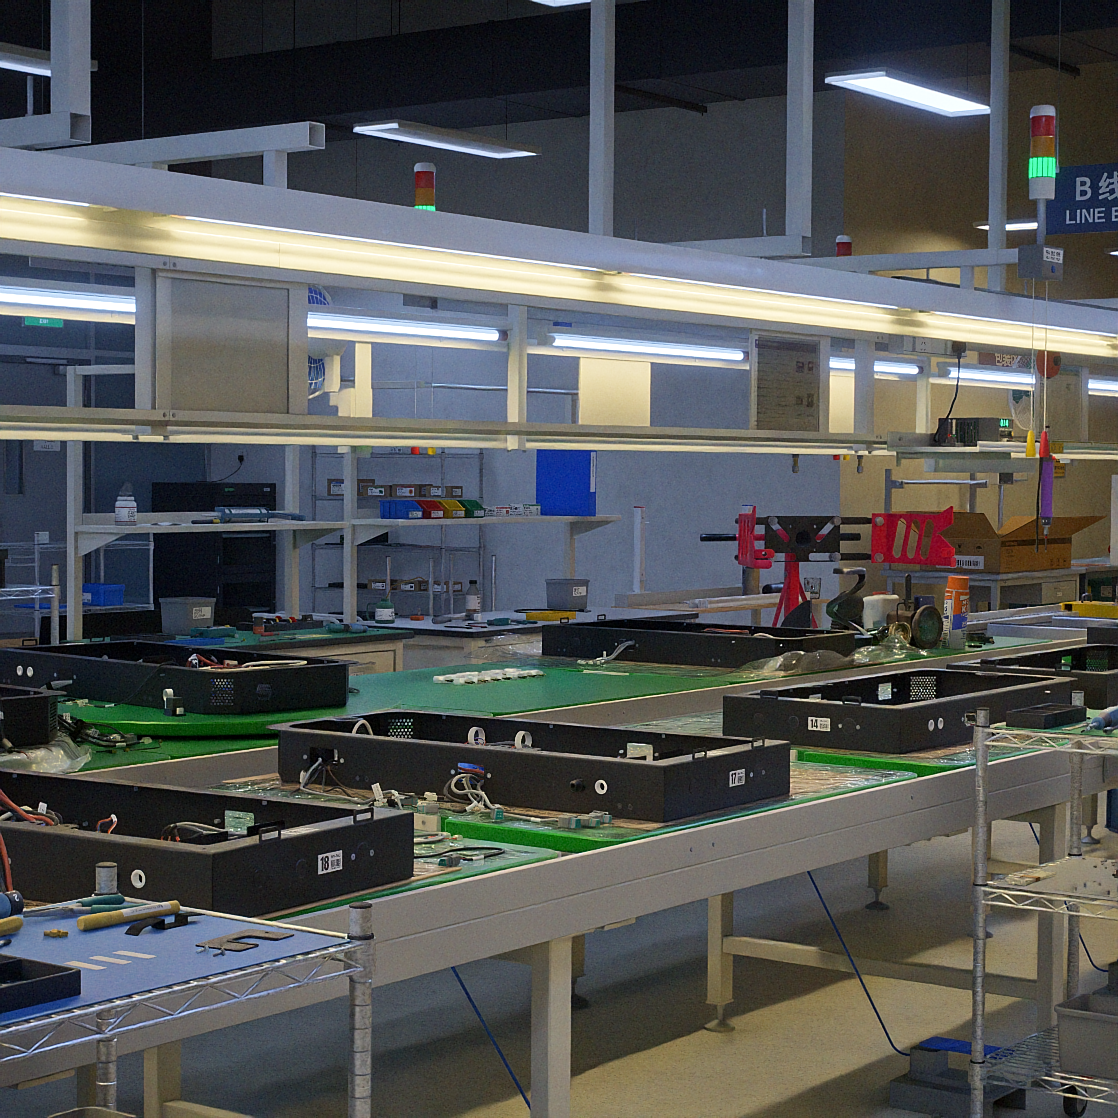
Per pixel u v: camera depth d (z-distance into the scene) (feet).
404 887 11.099
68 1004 7.207
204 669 17.508
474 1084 17.372
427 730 15.876
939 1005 20.057
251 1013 10.181
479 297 15.062
